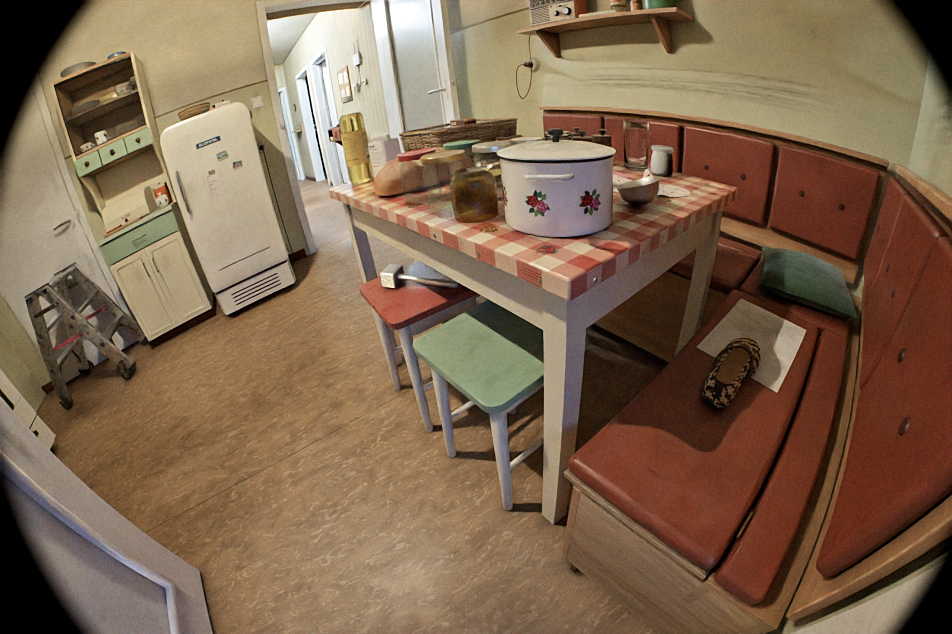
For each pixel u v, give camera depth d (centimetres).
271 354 162.5
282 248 202.5
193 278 184.3
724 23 82.2
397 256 242.5
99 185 139.7
